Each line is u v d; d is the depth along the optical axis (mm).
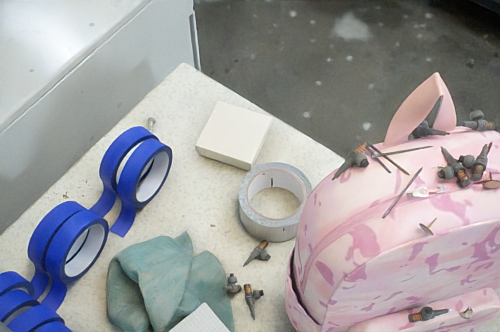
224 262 936
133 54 1169
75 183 1005
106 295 913
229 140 1010
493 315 785
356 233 630
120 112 1234
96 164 1022
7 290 825
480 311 754
